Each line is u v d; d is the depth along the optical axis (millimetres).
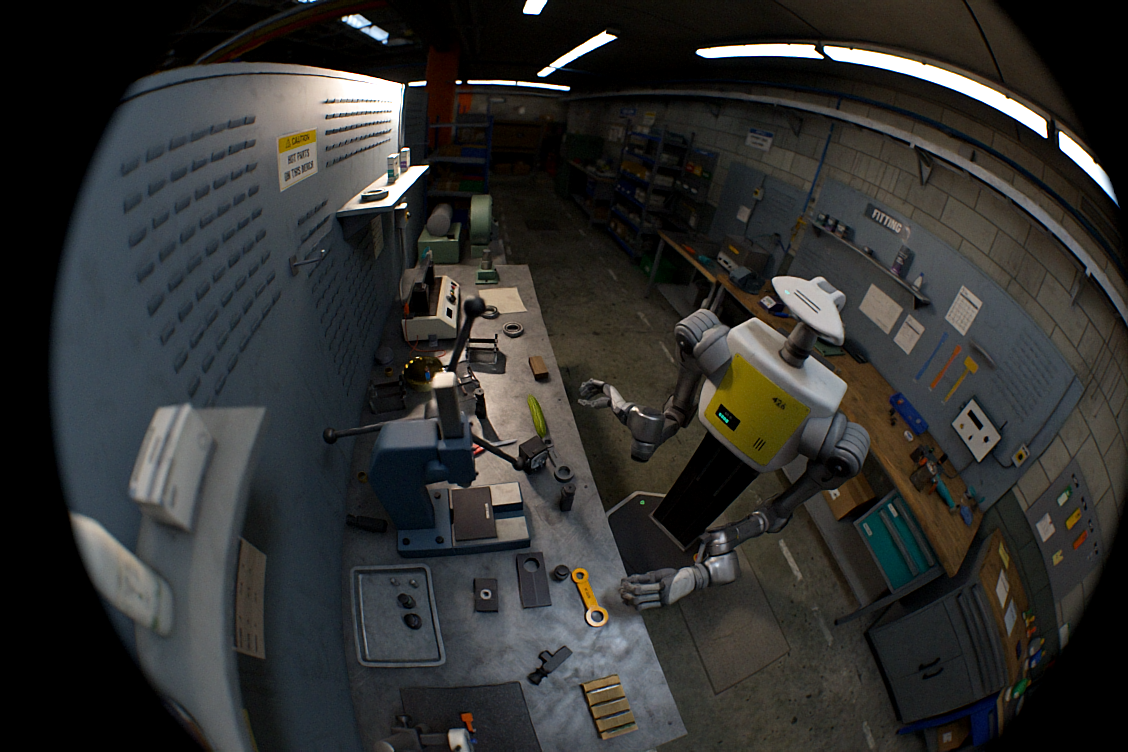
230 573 129
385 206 767
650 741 433
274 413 457
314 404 641
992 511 863
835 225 1882
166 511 93
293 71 285
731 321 3296
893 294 1618
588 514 891
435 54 2787
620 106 5130
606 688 496
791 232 2316
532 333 1464
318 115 465
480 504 776
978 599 559
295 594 370
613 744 424
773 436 719
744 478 1050
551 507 888
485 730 383
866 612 1129
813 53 1155
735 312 3226
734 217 3025
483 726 389
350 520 669
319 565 502
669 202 4119
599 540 836
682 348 878
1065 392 434
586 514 890
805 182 2156
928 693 538
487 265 1697
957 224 1065
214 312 274
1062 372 464
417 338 1261
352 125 670
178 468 125
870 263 1753
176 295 184
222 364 302
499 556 753
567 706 493
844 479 627
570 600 700
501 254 2261
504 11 1762
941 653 625
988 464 952
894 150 1328
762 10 1026
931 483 1084
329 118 523
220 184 227
